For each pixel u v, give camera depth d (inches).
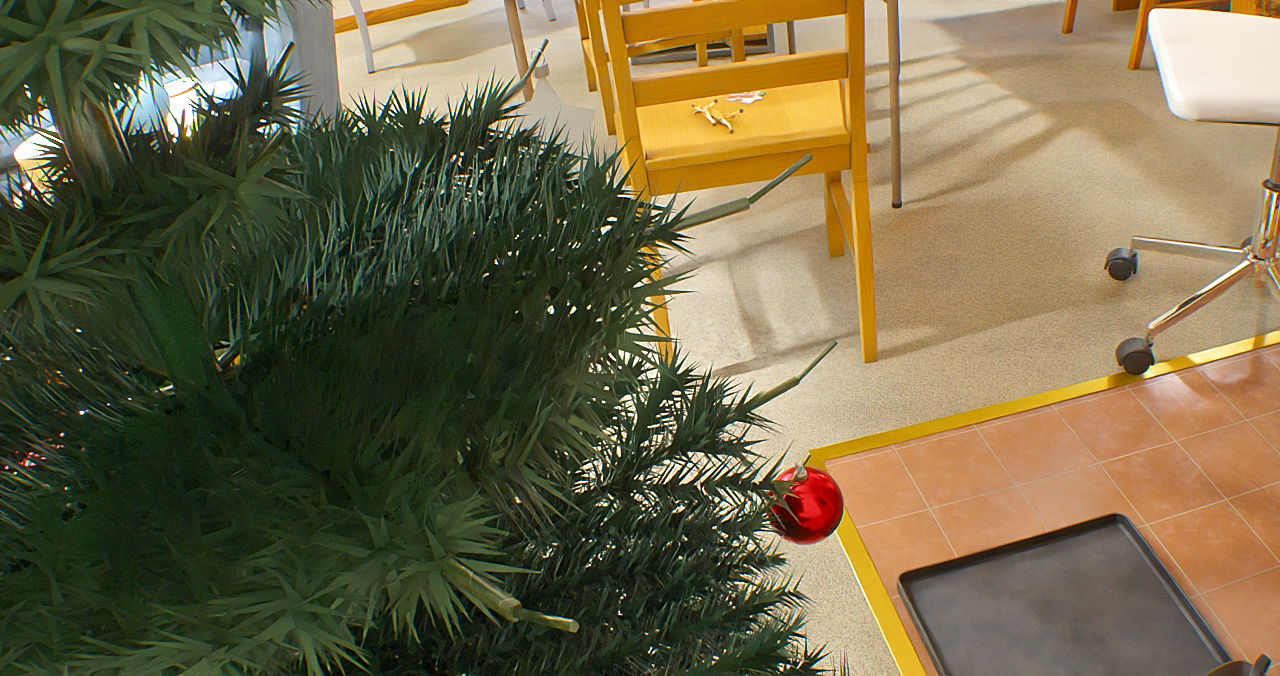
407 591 10.58
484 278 17.25
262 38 83.31
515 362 14.29
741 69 63.11
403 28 171.40
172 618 11.01
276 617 11.51
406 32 168.83
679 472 22.11
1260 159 91.31
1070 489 60.76
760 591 18.08
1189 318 72.68
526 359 14.11
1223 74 55.95
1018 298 78.21
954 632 53.46
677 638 18.64
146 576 11.75
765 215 95.28
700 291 85.98
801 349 77.08
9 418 15.82
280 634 10.99
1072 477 61.56
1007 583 55.54
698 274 88.30
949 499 61.88
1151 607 52.20
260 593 10.88
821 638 54.87
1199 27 62.82
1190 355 69.01
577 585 21.09
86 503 12.71
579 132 23.77
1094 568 55.21
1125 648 50.42
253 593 10.81
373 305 17.04
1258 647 48.69
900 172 90.83
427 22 171.94
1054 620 52.84
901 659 52.68
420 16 176.29
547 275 15.76
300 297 17.70
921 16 137.03
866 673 52.47
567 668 18.93
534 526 22.27
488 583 10.43
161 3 9.34
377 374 15.49
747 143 66.68
